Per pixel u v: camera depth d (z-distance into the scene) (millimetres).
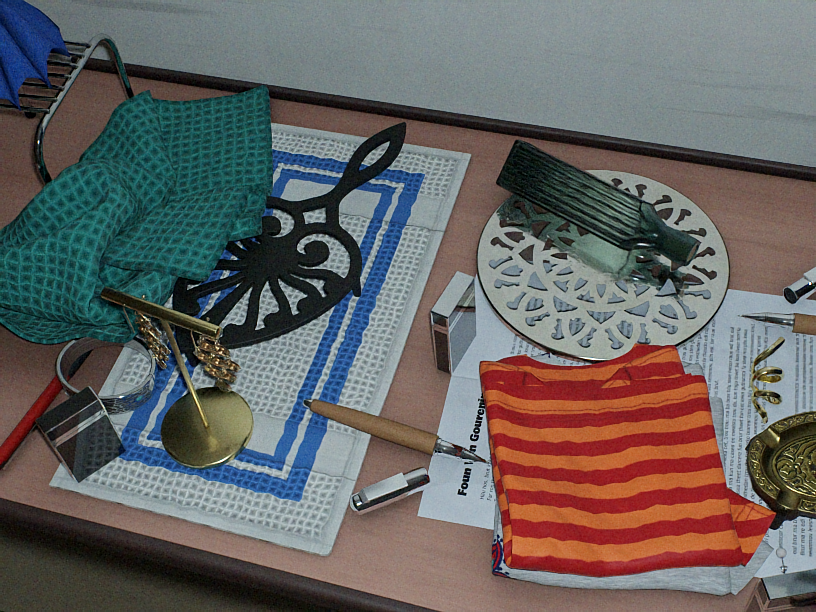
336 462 677
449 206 805
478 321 741
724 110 848
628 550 606
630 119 880
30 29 730
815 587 546
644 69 837
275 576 637
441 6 840
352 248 752
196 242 738
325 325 744
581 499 625
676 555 599
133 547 658
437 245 782
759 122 848
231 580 650
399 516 654
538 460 642
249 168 839
